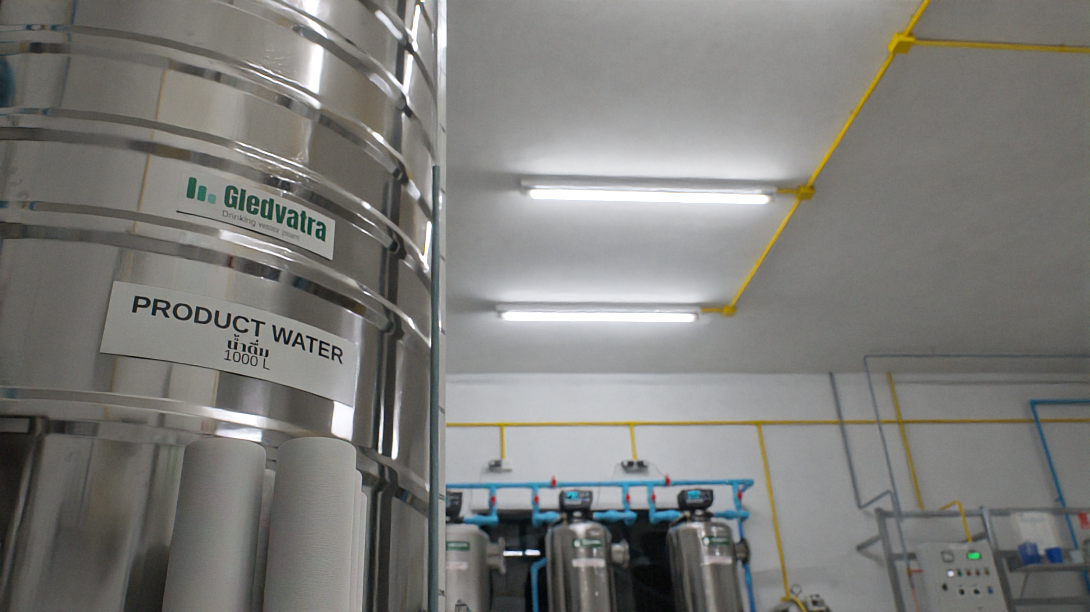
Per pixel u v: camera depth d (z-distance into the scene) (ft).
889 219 15.125
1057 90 12.343
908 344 19.811
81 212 3.238
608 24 10.849
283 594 2.138
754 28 11.024
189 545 2.164
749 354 19.887
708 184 13.921
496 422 19.552
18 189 3.246
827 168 13.726
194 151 3.520
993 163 13.816
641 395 20.321
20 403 2.884
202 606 2.098
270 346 3.386
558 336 18.595
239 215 3.522
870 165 13.709
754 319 18.317
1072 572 19.500
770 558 18.908
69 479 2.839
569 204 14.268
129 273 3.211
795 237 15.504
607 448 19.643
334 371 3.575
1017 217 15.263
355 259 3.895
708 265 16.234
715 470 19.683
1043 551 18.261
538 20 10.738
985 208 14.959
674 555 16.801
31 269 3.114
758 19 10.893
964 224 15.385
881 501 19.775
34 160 3.310
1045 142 13.397
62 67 3.519
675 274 16.474
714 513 17.430
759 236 15.417
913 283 17.237
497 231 14.878
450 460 19.128
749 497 19.481
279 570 2.171
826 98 12.263
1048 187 14.485
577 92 11.914
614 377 20.455
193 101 3.637
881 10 10.857
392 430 3.816
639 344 19.139
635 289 16.920
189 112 3.607
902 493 19.917
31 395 2.908
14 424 2.858
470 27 10.787
